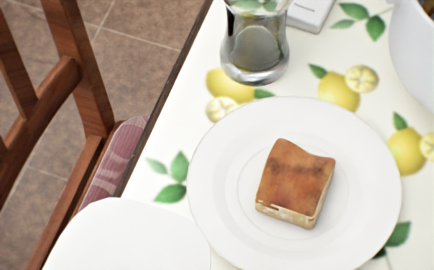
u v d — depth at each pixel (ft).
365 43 3.529
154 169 3.278
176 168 3.280
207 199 3.171
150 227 2.514
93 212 2.539
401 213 3.196
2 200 3.883
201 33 3.553
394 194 3.174
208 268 2.464
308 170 3.148
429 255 3.123
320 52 3.510
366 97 3.416
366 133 3.287
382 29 3.560
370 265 3.106
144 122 4.443
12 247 5.867
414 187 3.242
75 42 3.995
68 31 3.944
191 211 3.143
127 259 2.466
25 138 3.946
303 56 3.502
